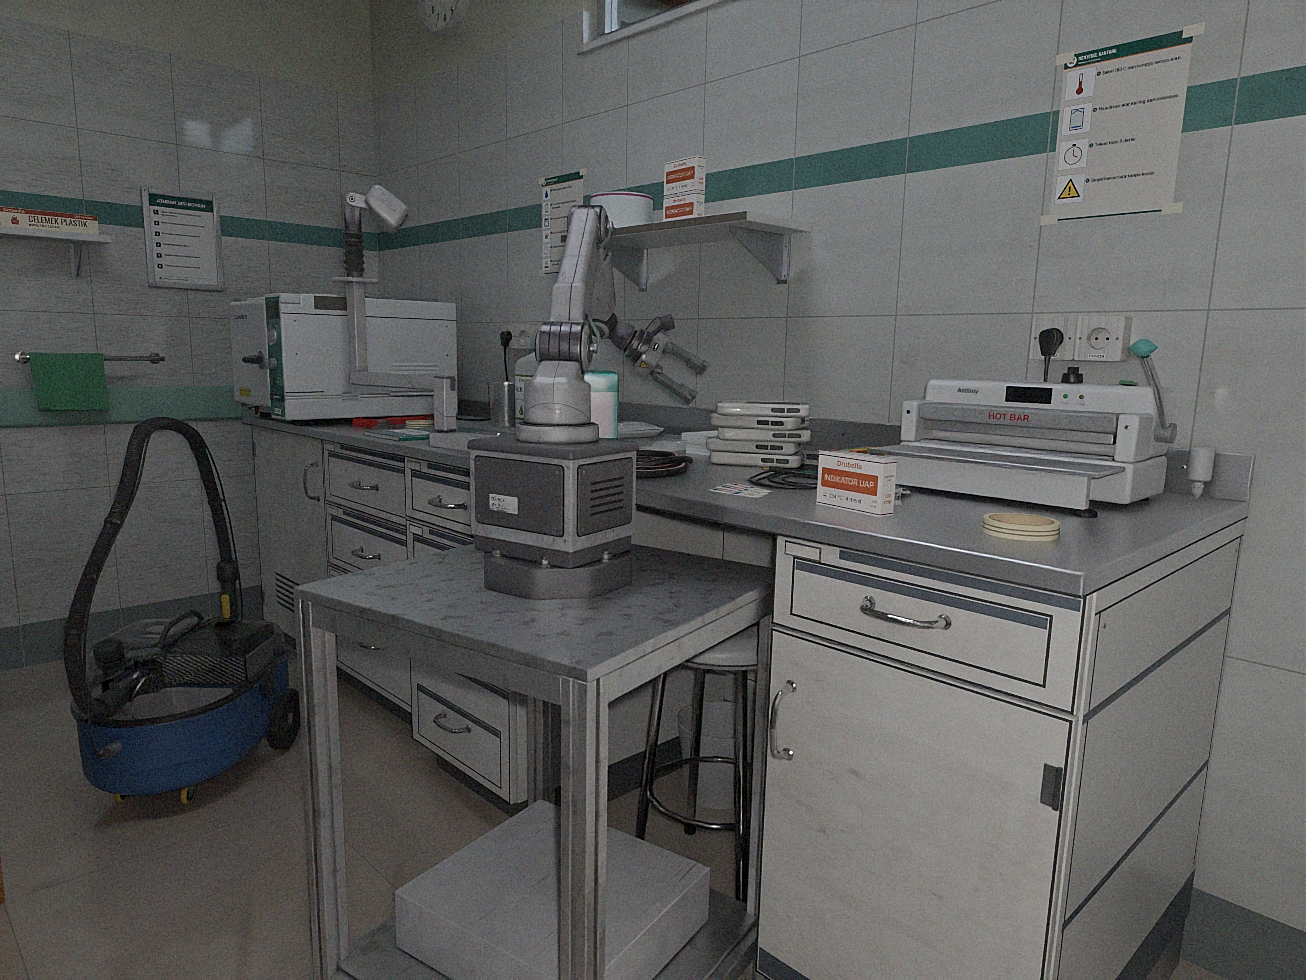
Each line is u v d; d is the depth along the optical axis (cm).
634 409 250.9
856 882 124.6
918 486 146.8
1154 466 138.6
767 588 131.3
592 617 113.2
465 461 184.3
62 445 292.0
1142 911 134.1
